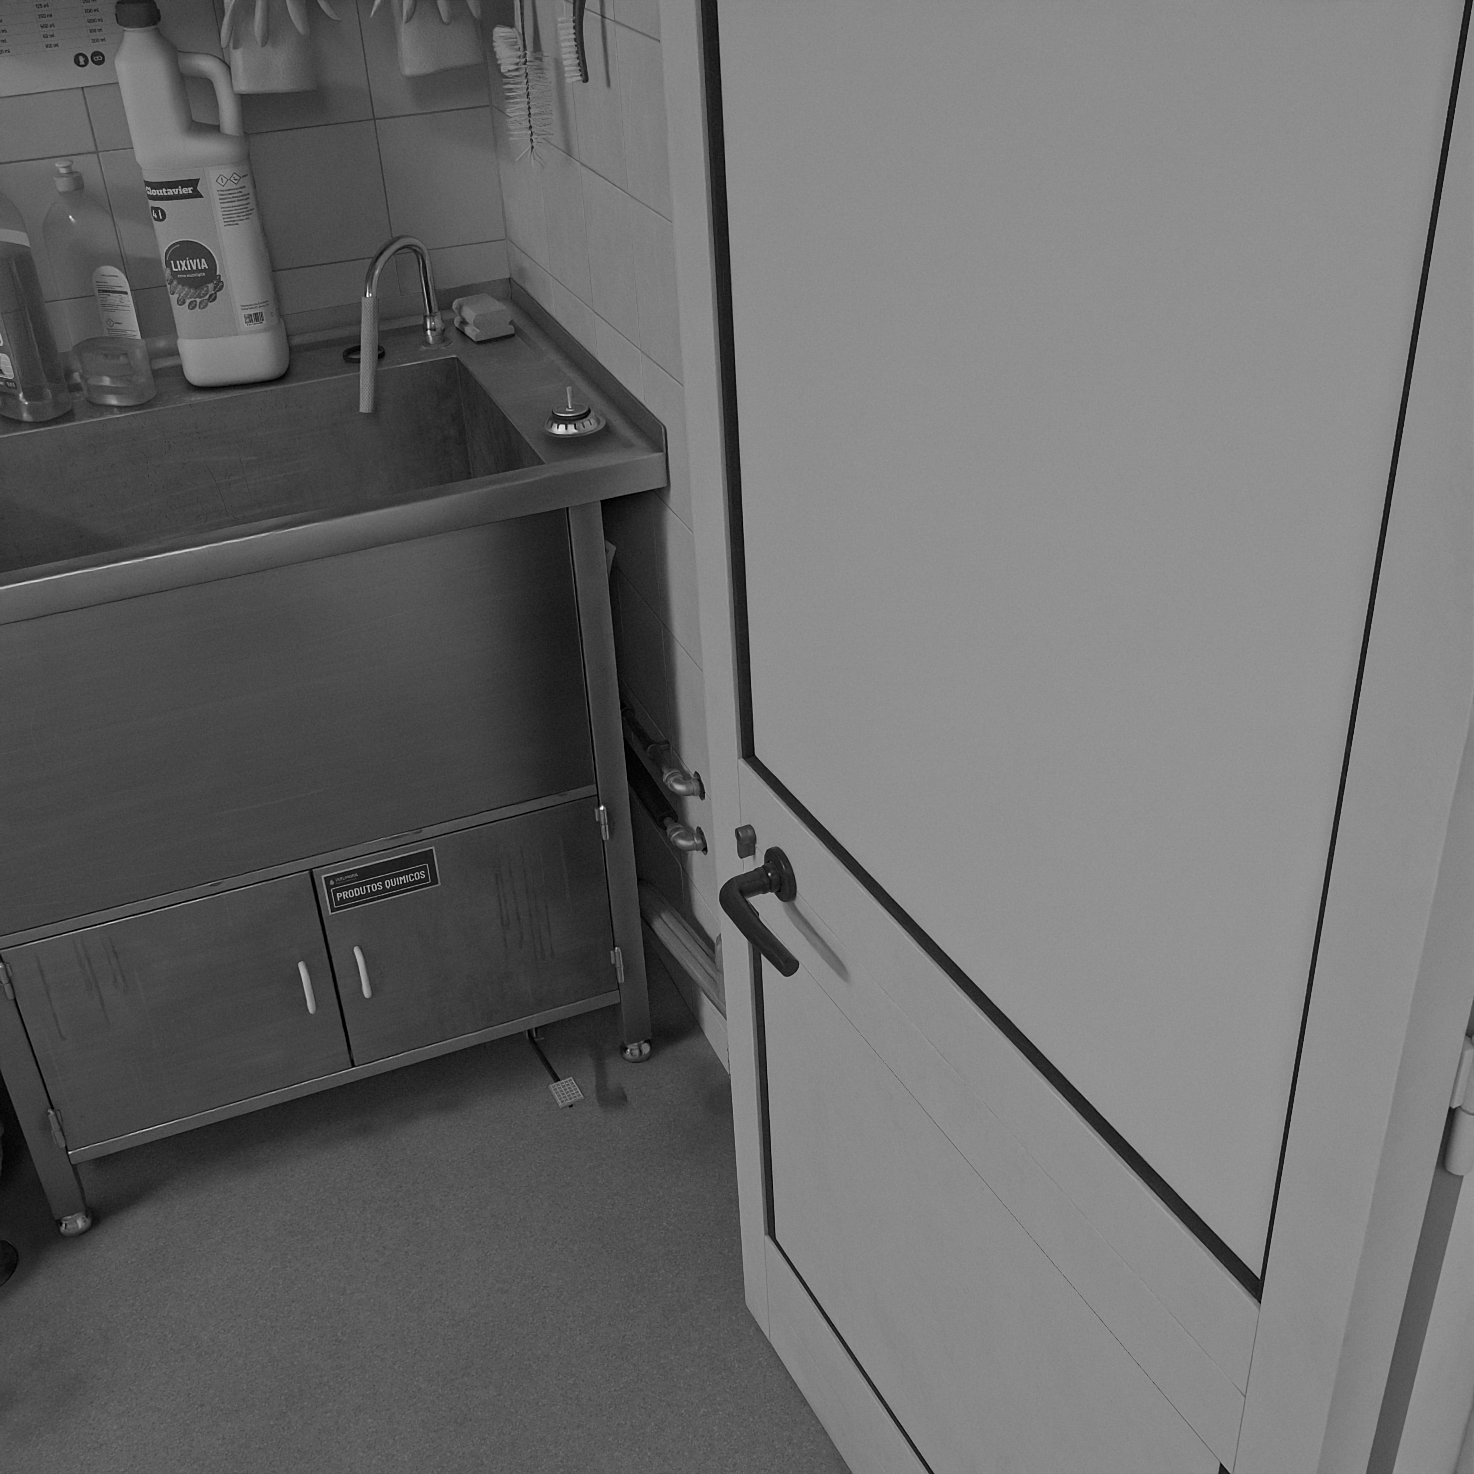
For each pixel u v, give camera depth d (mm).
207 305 2238
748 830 1634
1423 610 784
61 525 2282
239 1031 2203
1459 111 693
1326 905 902
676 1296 2130
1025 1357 1418
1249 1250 1086
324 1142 2381
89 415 2243
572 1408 2001
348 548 1933
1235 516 907
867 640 1341
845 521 1320
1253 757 948
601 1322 2102
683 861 2406
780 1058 1766
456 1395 2024
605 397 2179
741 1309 2108
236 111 2162
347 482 2400
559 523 2031
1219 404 895
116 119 2231
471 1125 2395
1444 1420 1095
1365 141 760
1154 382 938
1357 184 771
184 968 2128
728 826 1697
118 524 2309
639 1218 2238
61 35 2160
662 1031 2538
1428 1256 1013
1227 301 868
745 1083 1869
